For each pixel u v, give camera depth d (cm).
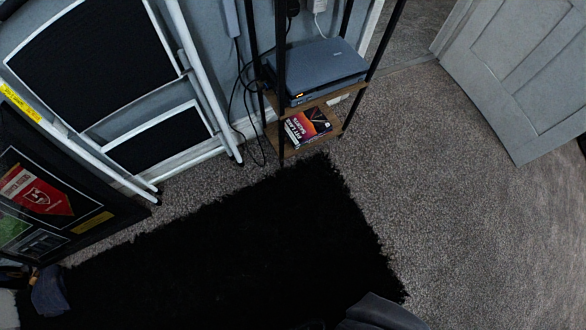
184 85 52.5
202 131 61.1
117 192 61.5
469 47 86.4
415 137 91.9
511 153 86.0
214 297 66.6
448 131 93.5
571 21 28.6
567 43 35.1
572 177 81.1
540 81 56.3
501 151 89.3
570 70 39.1
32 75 23.2
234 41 48.1
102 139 51.2
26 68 21.6
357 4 51.7
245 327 62.6
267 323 63.2
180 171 86.0
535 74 57.5
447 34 97.6
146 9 28.6
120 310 61.5
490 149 89.7
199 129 59.9
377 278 67.5
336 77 50.5
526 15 48.0
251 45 47.6
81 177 47.7
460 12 81.6
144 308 62.7
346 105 98.1
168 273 69.2
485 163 86.7
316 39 59.3
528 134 71.9
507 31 61.6
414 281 68.9
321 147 90.1
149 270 67.9
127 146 50.7
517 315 55.8
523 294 59.4
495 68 78.1
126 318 60.9
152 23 31.2
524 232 71.5
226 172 86.4
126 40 30.8
